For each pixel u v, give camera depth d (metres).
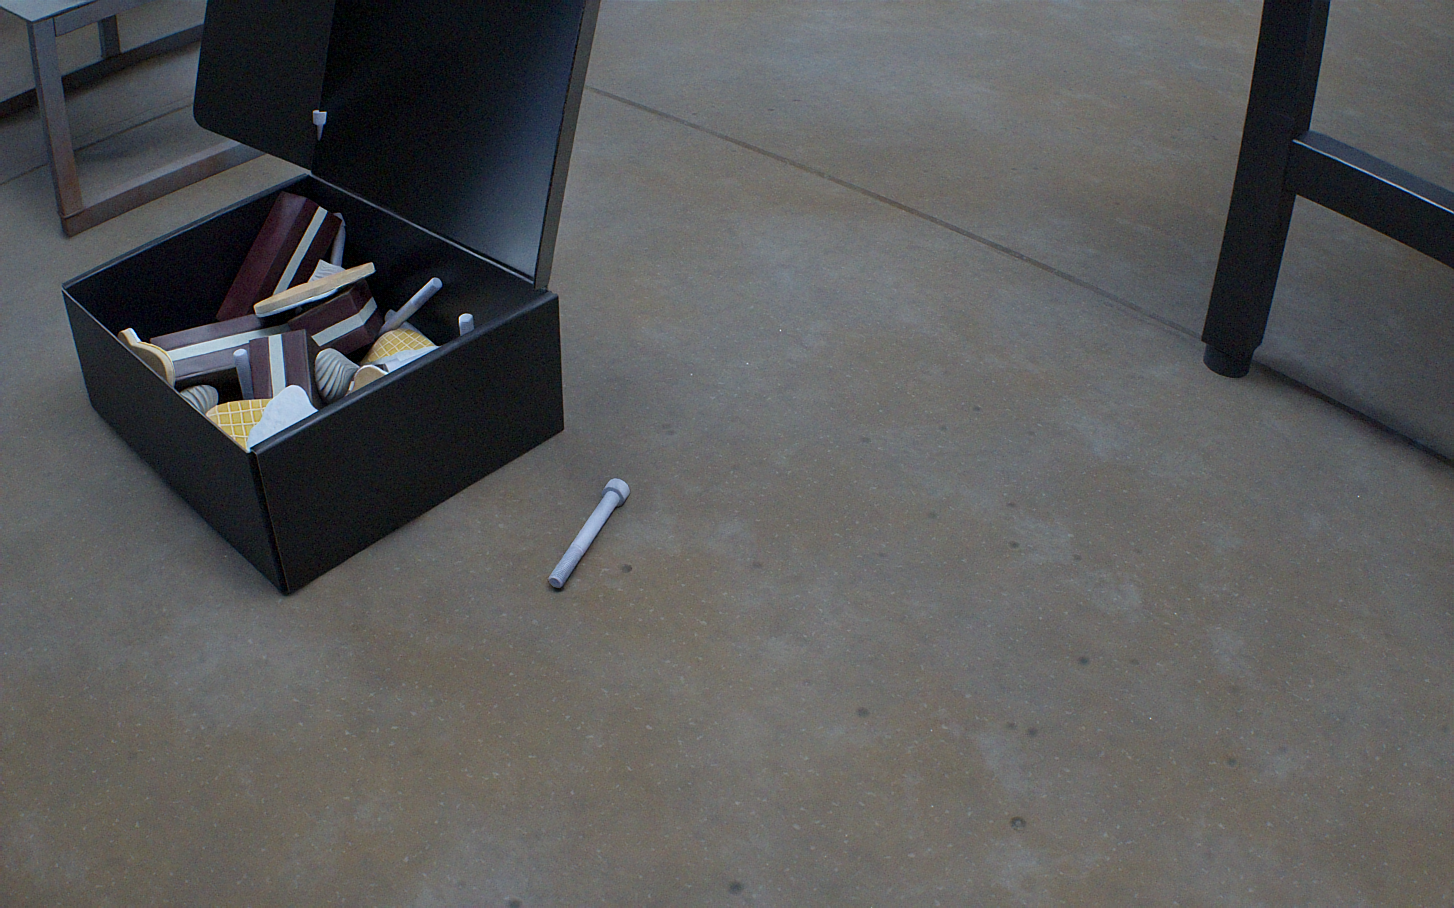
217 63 0.972
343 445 0.771
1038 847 0.642
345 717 0.706
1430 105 1.672
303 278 1.000
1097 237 1.209
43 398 0.961
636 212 1.222
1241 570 0.820
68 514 0.842
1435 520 0.863
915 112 1.454
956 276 1.134
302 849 0.628
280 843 0.629
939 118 1.442
